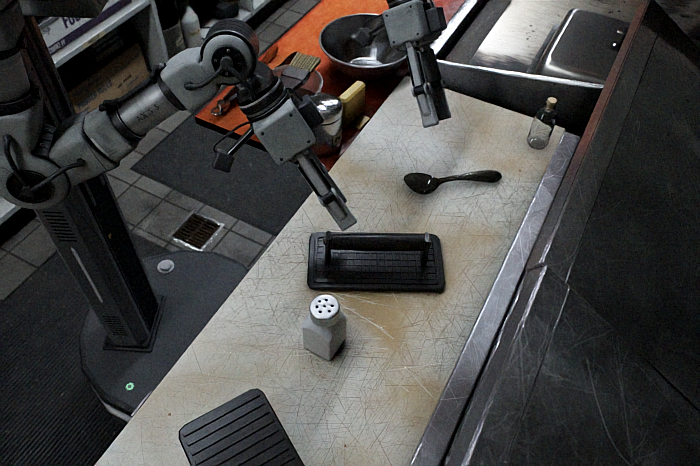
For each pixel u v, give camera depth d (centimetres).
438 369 81.9
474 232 97.5
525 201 102.1
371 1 147.1
